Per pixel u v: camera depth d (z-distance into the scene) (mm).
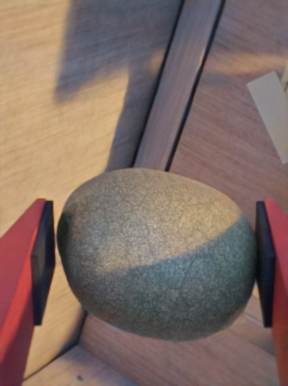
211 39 543
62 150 512
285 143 533
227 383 599
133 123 567
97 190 250
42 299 240
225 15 530
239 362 590
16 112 458
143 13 514
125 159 582
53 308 599
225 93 543
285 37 516
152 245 236
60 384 616
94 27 480
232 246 244
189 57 548
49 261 253
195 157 565
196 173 567
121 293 237
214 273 240
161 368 622
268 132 536
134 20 509
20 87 451
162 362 620
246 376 590
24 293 225
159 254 236
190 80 552
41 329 599
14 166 480
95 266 237
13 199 495
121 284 236
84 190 253
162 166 578
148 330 243
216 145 555
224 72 540
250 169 549
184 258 237
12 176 483
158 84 570
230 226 247
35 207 256
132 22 509
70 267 242
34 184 505
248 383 591
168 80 559
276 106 529
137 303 237
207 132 556
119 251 236
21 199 502
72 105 498
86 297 241
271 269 233
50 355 630
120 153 572
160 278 236
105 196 246
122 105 545
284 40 517
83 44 479
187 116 560
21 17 425
